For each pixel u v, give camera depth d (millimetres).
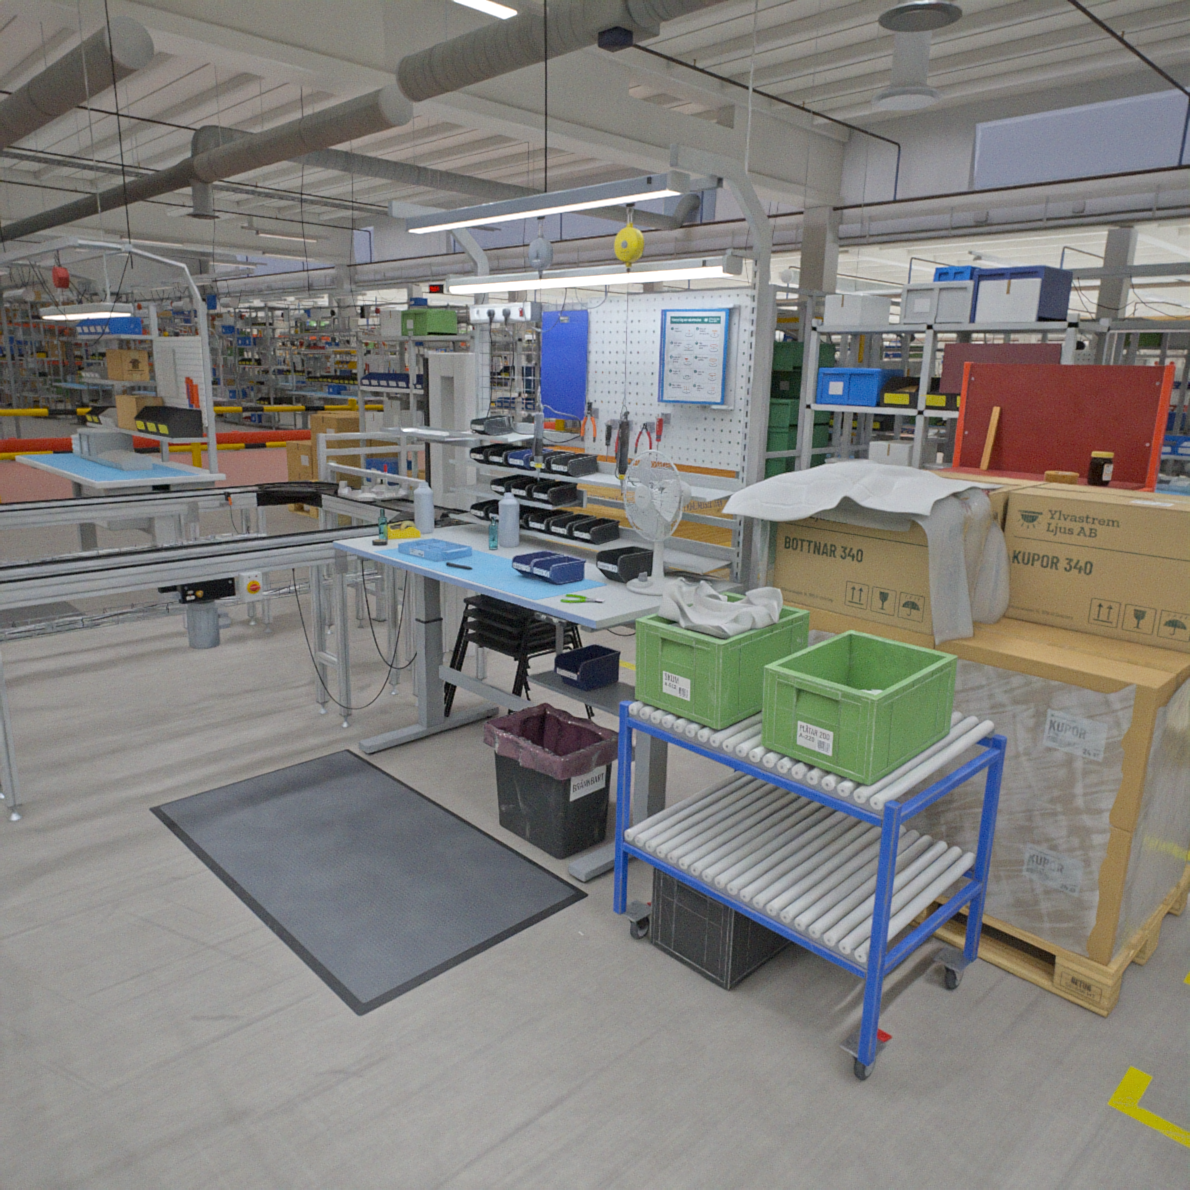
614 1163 1994
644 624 2476
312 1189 1916
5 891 2946
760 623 2401
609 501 3698
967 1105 2177
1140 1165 2026
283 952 2673
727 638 2405
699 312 3133
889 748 2094
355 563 5844
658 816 2719
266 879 3028
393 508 5002
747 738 2352
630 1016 2444
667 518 2982
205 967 2601
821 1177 1973
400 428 4621
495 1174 1960
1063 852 2507
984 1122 2129
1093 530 2692
